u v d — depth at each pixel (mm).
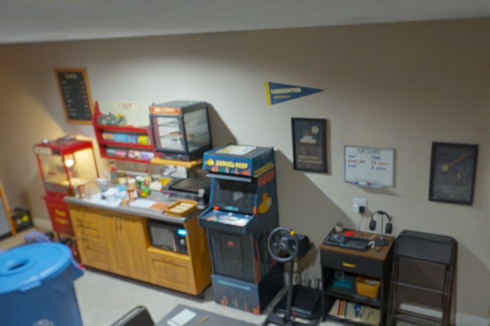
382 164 3214
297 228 3775
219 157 3366
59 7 841
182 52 3679
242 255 3497
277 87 3388
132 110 4156
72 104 4506
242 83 3521
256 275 3500
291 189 3663
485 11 1823
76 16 1103
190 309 2620
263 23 2117
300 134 3432
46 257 3059
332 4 1063
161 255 3796
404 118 3033
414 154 3089
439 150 2990
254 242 3410
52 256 3070
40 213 5499
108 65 4109
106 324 3585
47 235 5115
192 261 3667
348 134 3261
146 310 2578
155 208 3698
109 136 4346
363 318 3417
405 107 3003
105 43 4031
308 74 3239
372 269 3099
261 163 3385
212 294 3947
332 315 3479
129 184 4180
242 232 3284
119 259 4092
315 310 3589
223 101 3664
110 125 4243
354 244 3226
